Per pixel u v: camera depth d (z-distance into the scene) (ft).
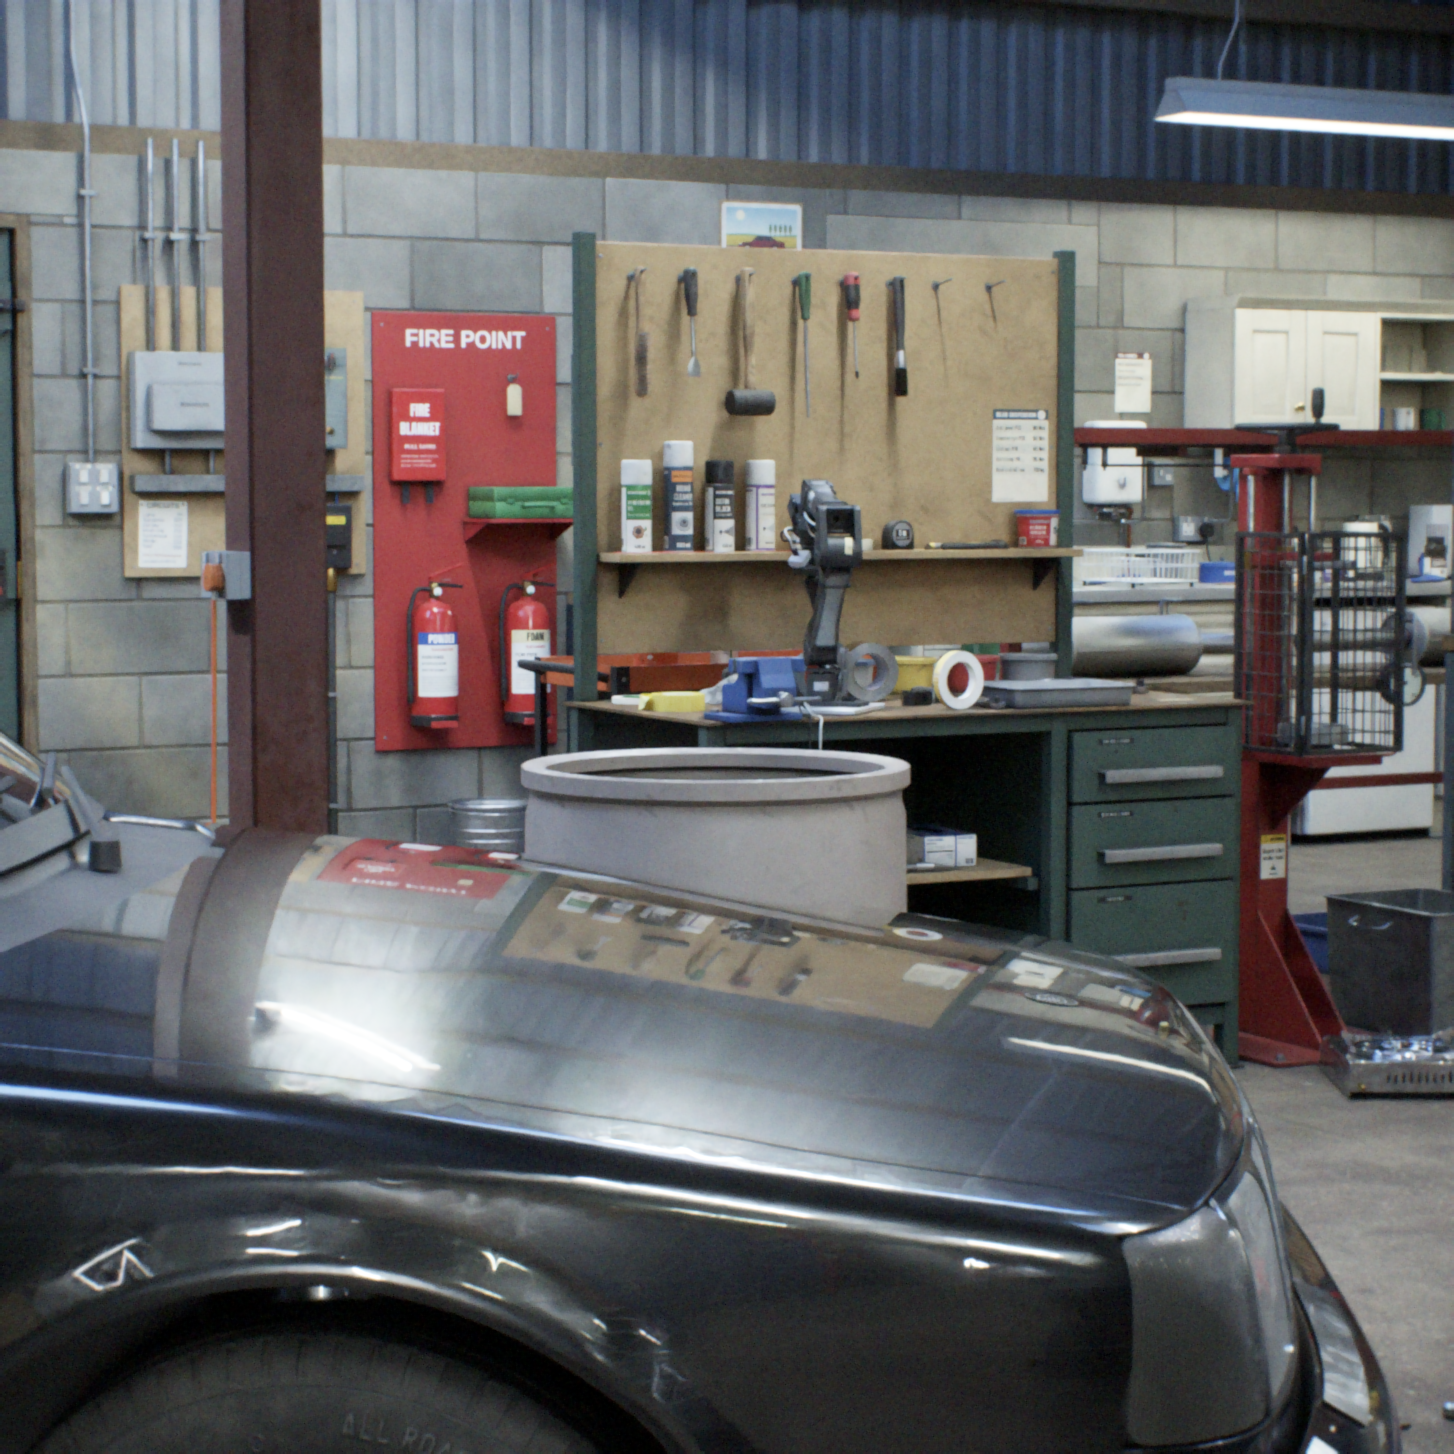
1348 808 37.284
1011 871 22.383
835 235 35.806
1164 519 38.131
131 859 11.309
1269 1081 22.593
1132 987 11.290
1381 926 24.452
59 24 32.390
